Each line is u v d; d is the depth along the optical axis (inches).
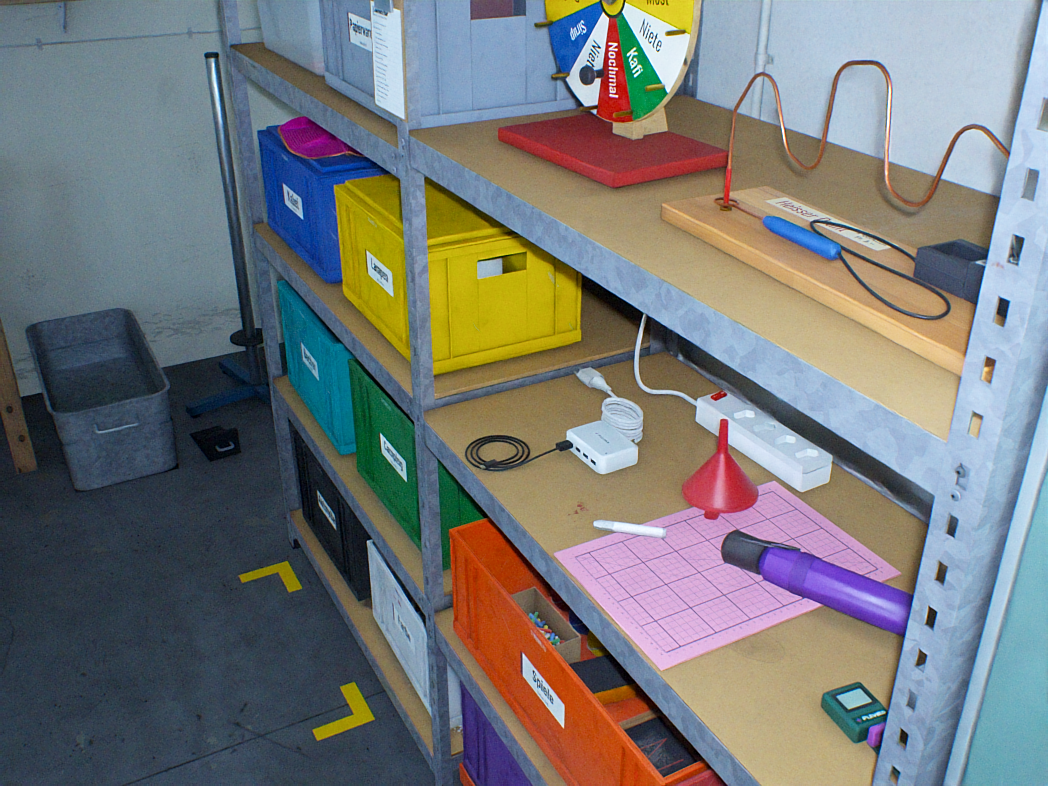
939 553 29.01
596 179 48.53
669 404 67.02
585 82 51.14
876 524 55.32
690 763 60.84
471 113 61.92
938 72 50.55
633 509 56.61
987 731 30.36
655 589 50.41
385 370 69.75
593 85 52.50
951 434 27.67
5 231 132.34
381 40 55.38
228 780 84.17
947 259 35.06
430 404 66.48
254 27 136.13
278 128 88.62
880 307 34.30
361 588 96.93
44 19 124.68
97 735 88.41
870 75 54.31
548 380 70.00
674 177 49.79
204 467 125.84
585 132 53.87
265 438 131.85
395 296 70.25
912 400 30.16
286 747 87.20
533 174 50.29
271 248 90.37
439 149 54.32
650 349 73.38
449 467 62.94
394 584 86.07
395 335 71.67
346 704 91.49
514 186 48.58
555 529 55.00
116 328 142.20
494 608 64.50
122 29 129.08
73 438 117.61
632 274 39.98
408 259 60.89
